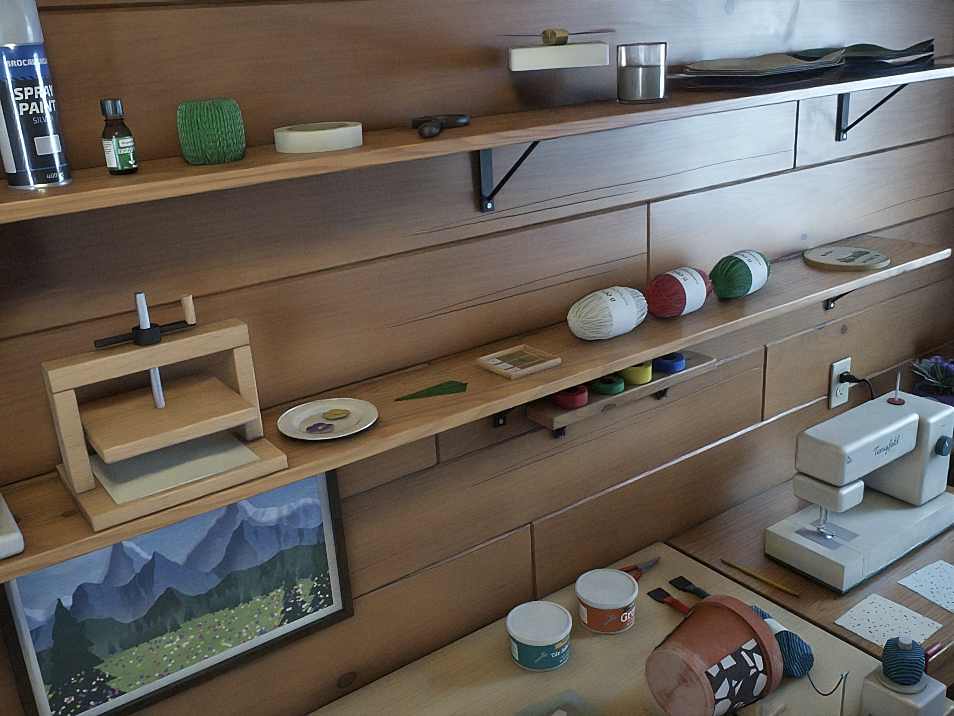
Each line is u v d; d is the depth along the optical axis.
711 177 1.795
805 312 2.085
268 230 1.293
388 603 1.584
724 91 1.592
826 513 1.825
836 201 2.052
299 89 1.270
